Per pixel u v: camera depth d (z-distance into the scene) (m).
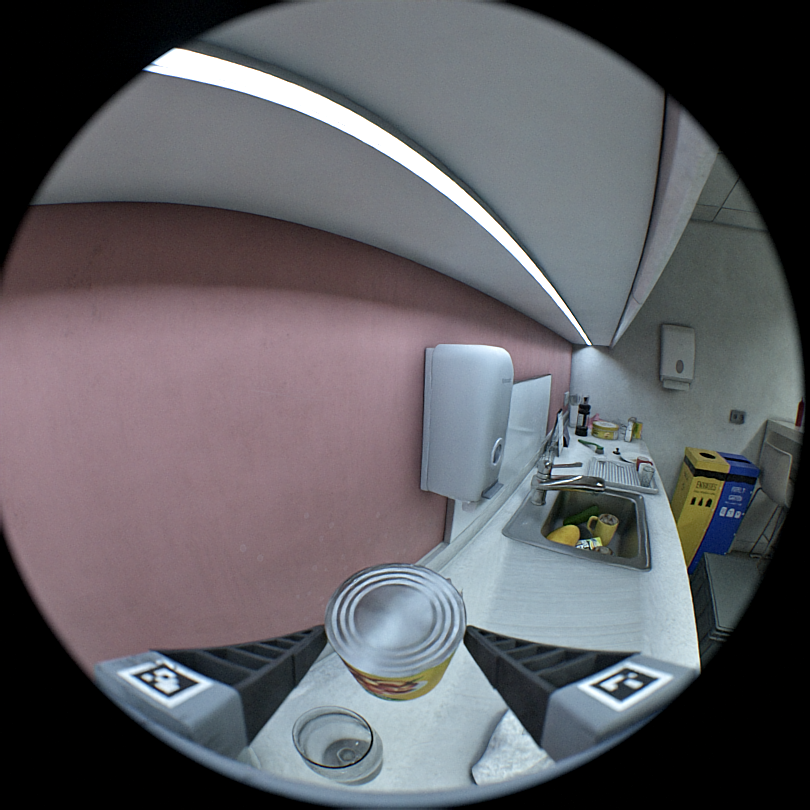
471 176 0.155
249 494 0.239
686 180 0.056
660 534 0.485
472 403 0.371
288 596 0.276
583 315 0.662
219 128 0.083
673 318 1.265
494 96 0.073
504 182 0.156
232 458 0.225
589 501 0.829
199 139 0.085
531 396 0.882
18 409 0.070
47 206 0.055
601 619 0.311
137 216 0.124
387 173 0.159
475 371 0.363
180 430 0.187
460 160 0.137
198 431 0.199
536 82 0.056
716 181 0.461
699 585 0.575
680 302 1.197
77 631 0.074
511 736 0.129
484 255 0.328
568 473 0.990
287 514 0.273
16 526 0.056
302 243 0.248
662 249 0.142
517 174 0.142
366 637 0.108
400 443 0.403
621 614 0.301
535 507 0.767
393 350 0.368
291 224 0.234
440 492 0.426
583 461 1.097
